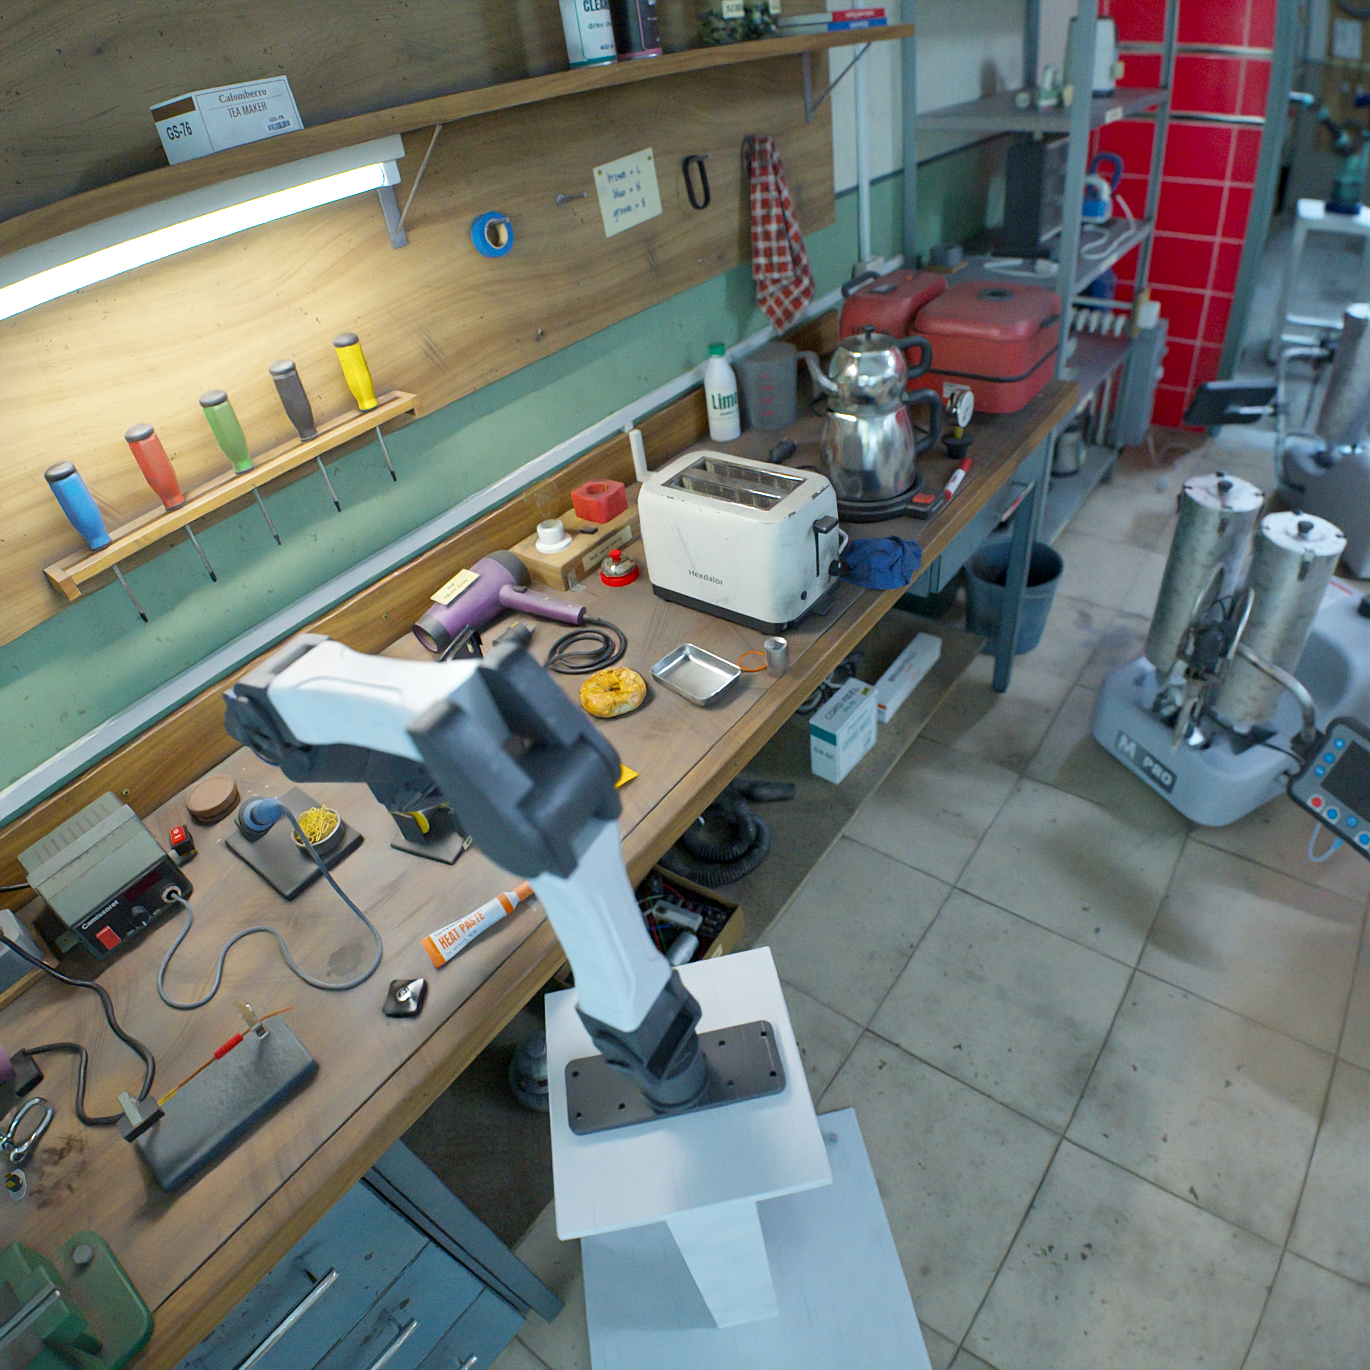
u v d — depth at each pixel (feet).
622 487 4.650
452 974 2.729
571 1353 4.105
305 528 3.756
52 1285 1.661
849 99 5.952
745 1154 2.321
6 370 2.554
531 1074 4.445
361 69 3.143
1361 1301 3.660
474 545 4.477
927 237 7.610
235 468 3.224
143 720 3.363
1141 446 10.992
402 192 3.489
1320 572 4.890
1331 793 4.930
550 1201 4.219
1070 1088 4.882
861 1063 5.187
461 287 3.895
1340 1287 3.752
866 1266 4.253
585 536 4.552
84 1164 2.299
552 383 4.645
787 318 5.618
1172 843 6.141
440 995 2.672
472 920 2.810
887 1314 4.057
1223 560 5.519
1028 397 5.342
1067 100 6.405
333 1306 2.603
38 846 2.959
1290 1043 4.851
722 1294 3.655
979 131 7.788
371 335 3.617
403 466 4.063
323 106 3.085
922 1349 3.906
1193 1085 4.768
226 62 2.740
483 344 4.105
